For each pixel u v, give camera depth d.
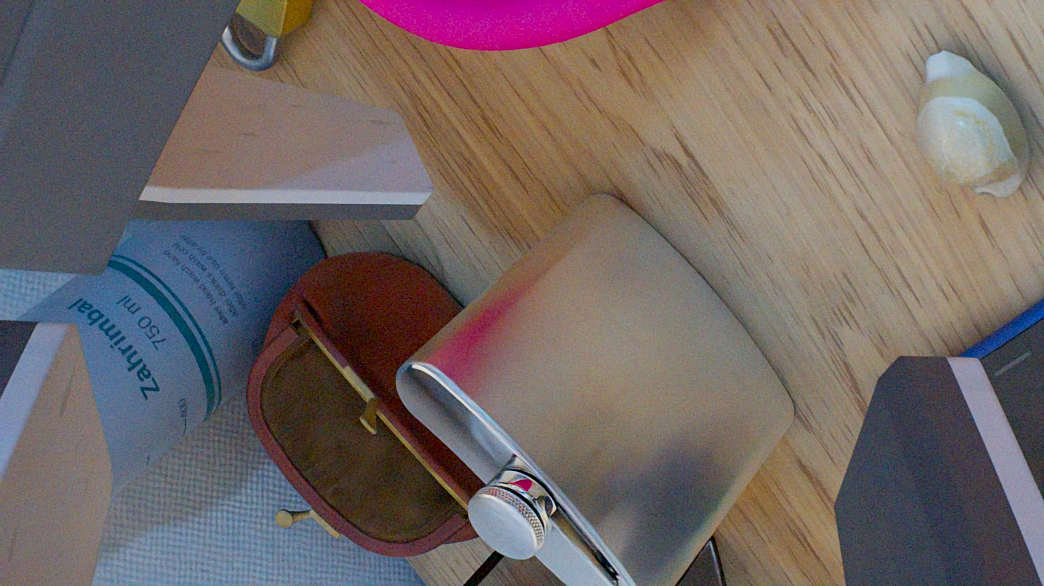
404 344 0.426
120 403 0.405
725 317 0.373
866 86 0.308
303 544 0.565
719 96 0.337
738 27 0.321
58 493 0.096
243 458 0.559
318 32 0.414
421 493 0.445
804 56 0.314
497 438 0.317
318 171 0.200
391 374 0.420
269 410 0.439
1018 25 0.273
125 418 0.407
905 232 0.325
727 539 0.434
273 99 0.206
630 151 0.365
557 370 0.333
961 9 0.280
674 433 0.345
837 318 0.354
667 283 0.366
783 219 0.347
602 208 0.373
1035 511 0.085
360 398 0.447
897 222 0.325
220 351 0.438
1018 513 0.085
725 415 0.359
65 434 0.097
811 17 0.306
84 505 0.103
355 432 0.444
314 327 0.389
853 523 0.106
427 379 0.321
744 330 0.375
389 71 0.405
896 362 0.101
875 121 0.312
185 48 0.143
